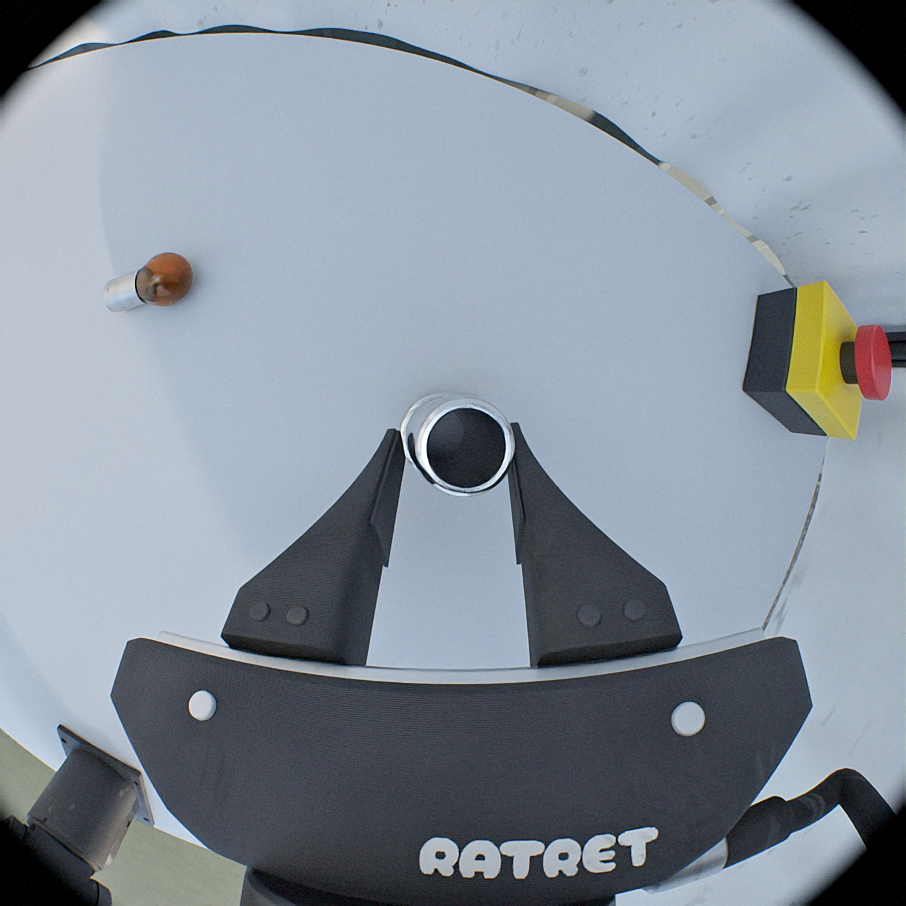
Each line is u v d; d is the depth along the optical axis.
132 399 0.131
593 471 0.167
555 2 0.076
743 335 0.173
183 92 0.107
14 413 0.116
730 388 0.175
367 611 0.082
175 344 0.131
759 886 0.082
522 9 0.084
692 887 0.123
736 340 0.173
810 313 0.131
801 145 0.085
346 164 0.132
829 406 0.129
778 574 0.206
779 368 0.150
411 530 0.158
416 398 0.151
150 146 0.111
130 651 0.056
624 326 0.160
